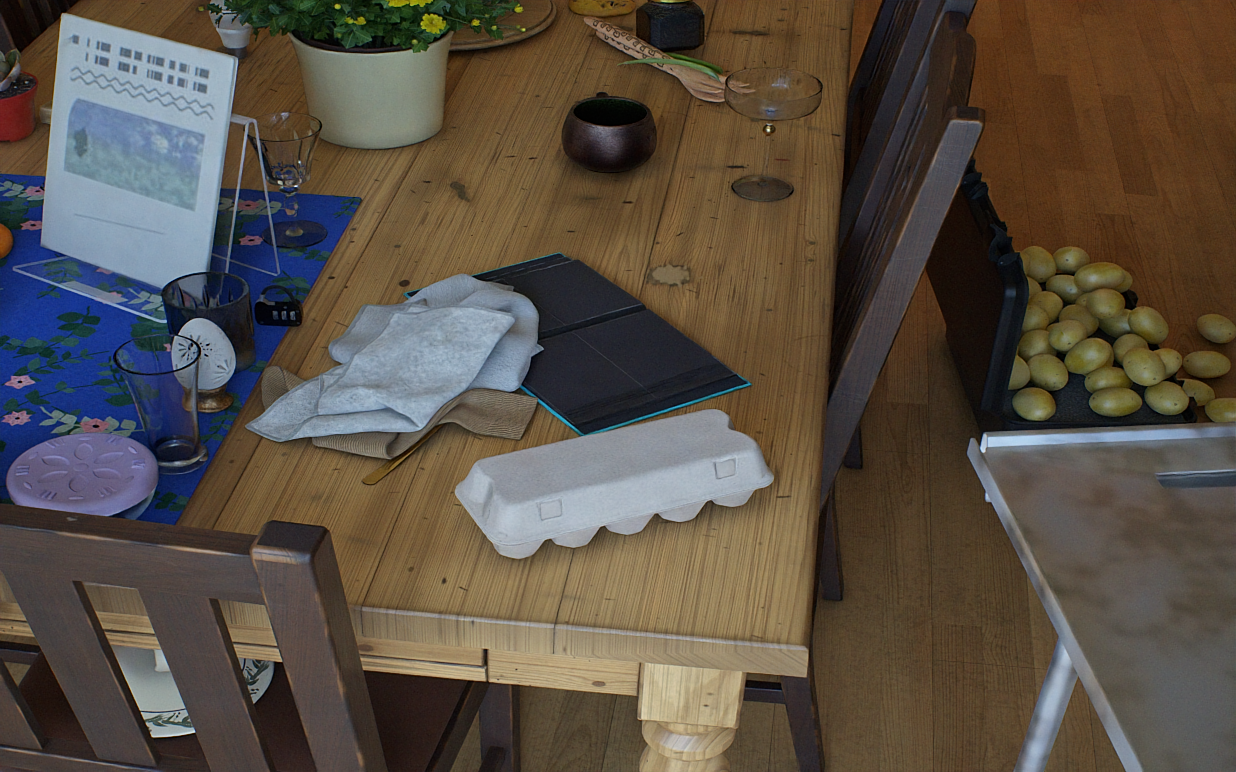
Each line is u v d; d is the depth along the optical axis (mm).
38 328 1752
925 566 2552
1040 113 3933
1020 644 2411
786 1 2589
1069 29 4382
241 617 1432
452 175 2071
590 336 1751
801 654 1384
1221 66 4205
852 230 2040
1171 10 4521
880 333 1678
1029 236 3429
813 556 1480
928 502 2684
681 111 2242
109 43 1747
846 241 2055
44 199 1862
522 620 1401
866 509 2666
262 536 1139
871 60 2652
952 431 2849
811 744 2133
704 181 2073
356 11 1930
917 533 2618
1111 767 2214
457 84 2299
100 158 1802
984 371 2589
